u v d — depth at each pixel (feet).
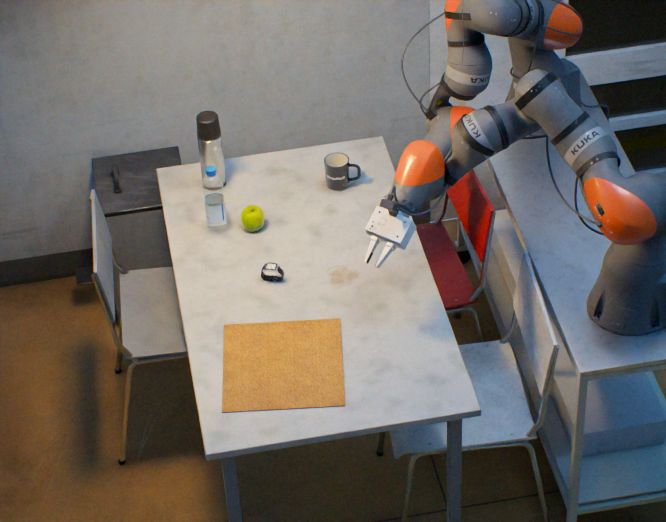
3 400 18.282
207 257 16.221
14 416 18.080
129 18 17.781
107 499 17.074
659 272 14.701
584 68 19.305
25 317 19.343
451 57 15.897
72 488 17.216
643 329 14.898
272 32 18.217
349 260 16.084
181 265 16.145
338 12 18.207
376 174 17.139
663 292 14.797
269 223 16.590
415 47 18.683
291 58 18.477
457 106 16.323
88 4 17.584
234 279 15.944
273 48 18.351
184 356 16.647
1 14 17.472
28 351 18.884
